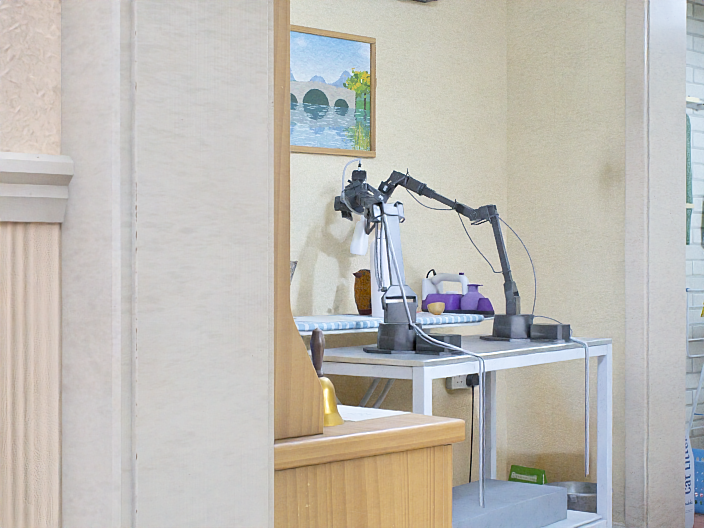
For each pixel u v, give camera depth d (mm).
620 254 4809
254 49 1155
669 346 4817
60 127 1110
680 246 4865
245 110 1148
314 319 4091
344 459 1480
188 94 1104
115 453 1067
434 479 1601
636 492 4745
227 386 1136
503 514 3962
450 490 1628
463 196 5001
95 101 1080
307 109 4425
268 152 1175
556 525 4191
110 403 1070
